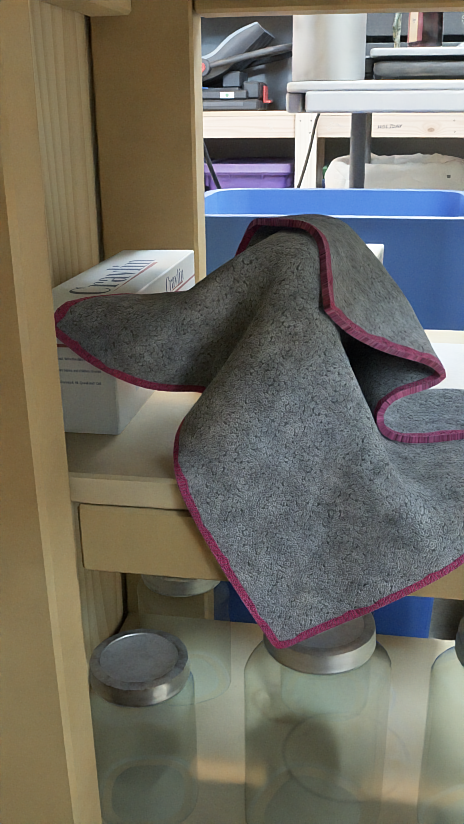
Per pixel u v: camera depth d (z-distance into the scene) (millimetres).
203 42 3968
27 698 444
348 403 403
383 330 440
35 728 451
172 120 687
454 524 393
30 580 416
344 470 403
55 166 627
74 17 649
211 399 420
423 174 2065
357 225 827
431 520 392
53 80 614
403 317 457
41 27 586
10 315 366
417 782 641
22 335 370
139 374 440
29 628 427
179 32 661
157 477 429
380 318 444
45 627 425
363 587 415
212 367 453
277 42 3913
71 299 492
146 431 491
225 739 689
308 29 1096
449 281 835
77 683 460
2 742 459
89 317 452
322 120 3423
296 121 3406
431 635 1151
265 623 435
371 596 416
